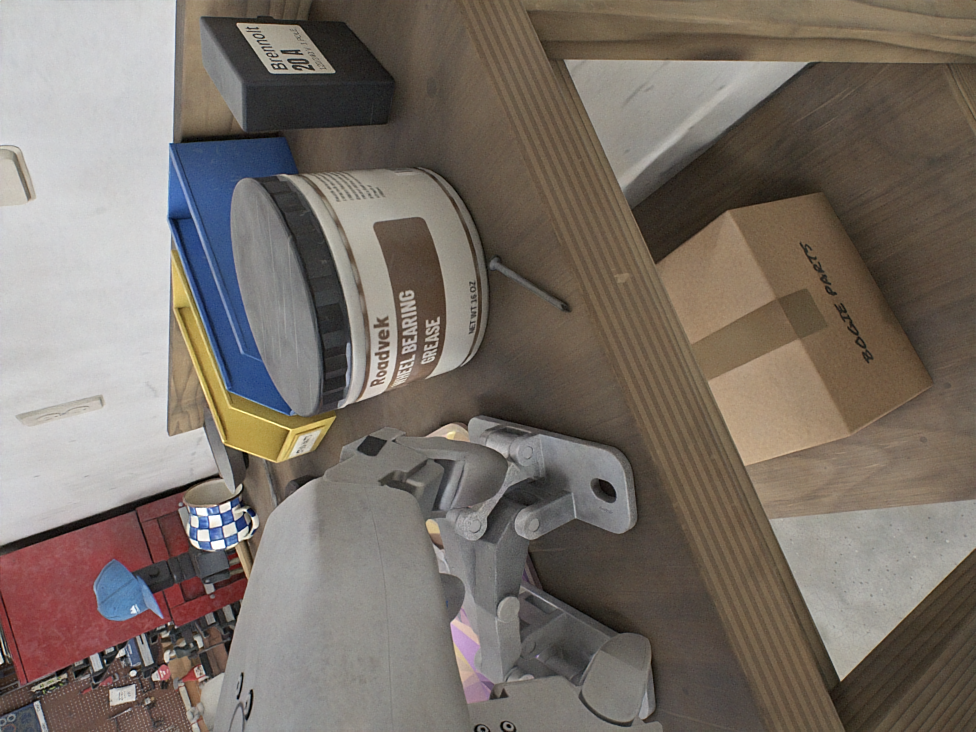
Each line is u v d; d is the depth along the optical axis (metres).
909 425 0.780
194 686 5.171
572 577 0.302
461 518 0.262
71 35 0.346
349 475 0.164
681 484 0.237
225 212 0.422
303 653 0.108
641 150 0.838
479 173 0.273
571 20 0.342
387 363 0.274
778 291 0.672
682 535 0.232
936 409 0.750
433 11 0.268
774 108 0.808
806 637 0.337
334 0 0.338
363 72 0.304
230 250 0.417
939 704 0.314
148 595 1.875
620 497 0.247
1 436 0.974
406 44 0.292
